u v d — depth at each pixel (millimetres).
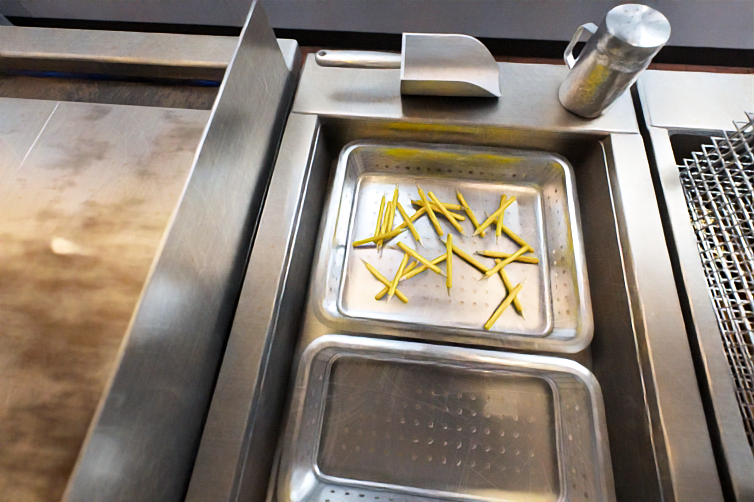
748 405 290
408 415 377
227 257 323
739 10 1367
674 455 273
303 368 341
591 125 400
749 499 260
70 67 471
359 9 1530
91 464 195
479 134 422
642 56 320
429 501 336
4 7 1716
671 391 290
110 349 307
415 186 489
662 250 338
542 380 387
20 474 272
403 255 450
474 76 430
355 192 486
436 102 420
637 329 321
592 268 407
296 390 333
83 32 471
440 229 451
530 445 363
